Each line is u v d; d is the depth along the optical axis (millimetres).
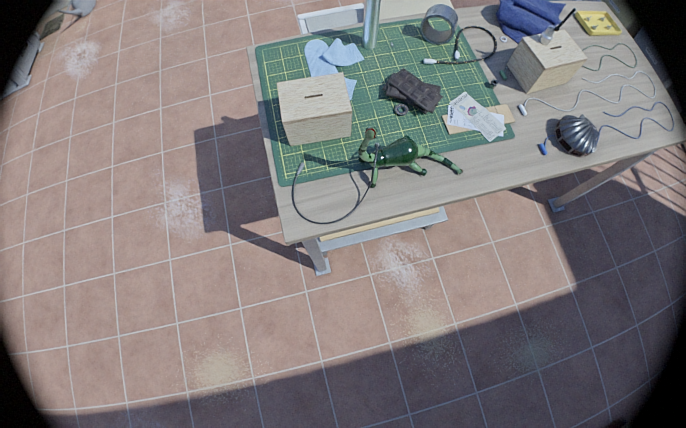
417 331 1324
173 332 1333
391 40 852
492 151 743
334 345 1312
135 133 1655
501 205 1493
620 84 812
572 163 731
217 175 1564
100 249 1453
